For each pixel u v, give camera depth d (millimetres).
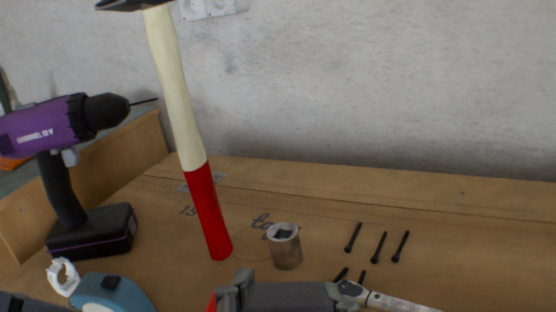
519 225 394
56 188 429
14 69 1194
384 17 599
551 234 368
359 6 609
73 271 415
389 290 351
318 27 660
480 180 493
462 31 552
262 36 717
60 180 429
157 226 518
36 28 1024
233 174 627
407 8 575
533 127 566
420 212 454
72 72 1035
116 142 720
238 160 674
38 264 466
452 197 471
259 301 131
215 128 883
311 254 420
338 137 751
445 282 345
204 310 365
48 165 413
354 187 533
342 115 724
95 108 395
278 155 839
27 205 550
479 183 487
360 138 730
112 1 262
